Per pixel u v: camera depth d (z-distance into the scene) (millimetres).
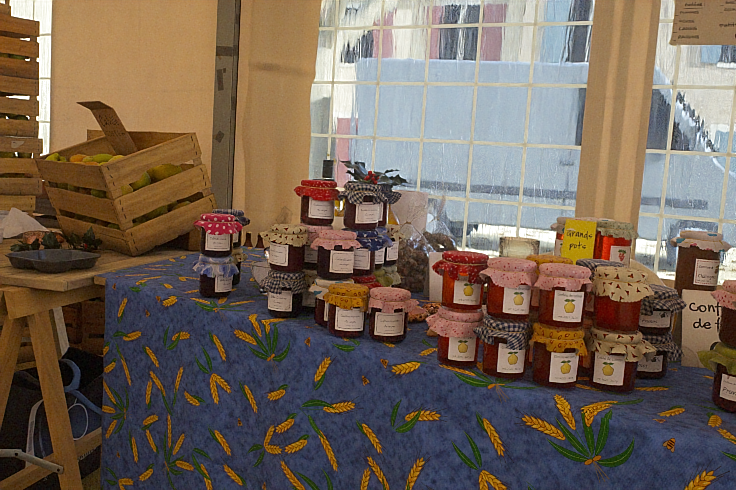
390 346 1194
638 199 2981
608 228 1457
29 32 3285
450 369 1080
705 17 2827
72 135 4305
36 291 1619
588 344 1036
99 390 2308
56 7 4286
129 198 1971
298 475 1266
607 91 3007
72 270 1732
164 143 2024
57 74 4320
